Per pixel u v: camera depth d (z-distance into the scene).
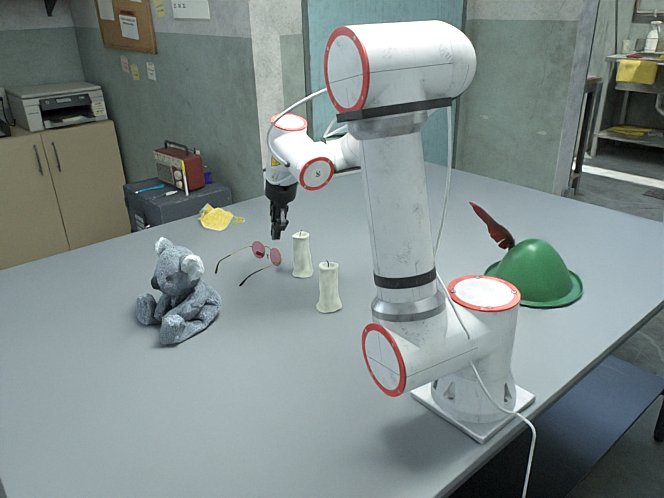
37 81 3.172
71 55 3.248
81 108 3.187
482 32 2.626
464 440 0.889
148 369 1.083
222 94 2.143
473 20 2.636
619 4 4.657
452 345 0.811
